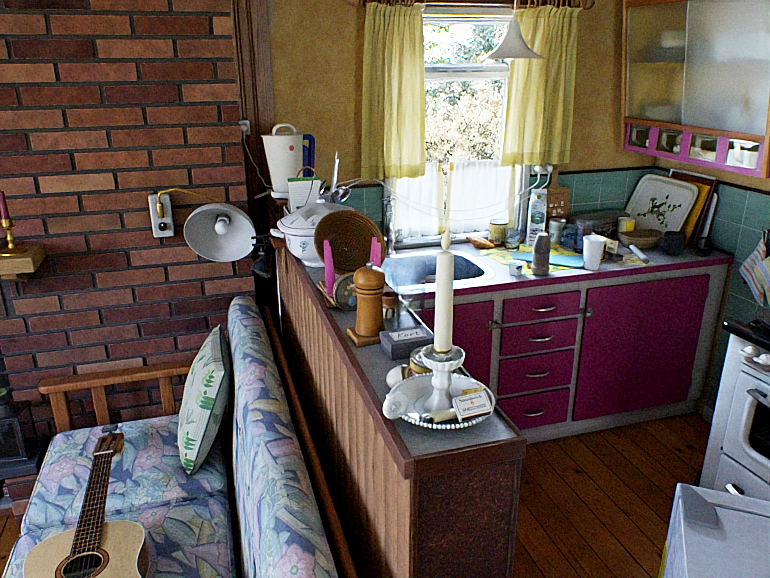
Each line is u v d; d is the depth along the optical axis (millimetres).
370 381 1111
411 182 2807
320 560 1072
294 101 2515
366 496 1225
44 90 1942
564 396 2696
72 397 2300
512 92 2668
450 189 2857
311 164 2262
